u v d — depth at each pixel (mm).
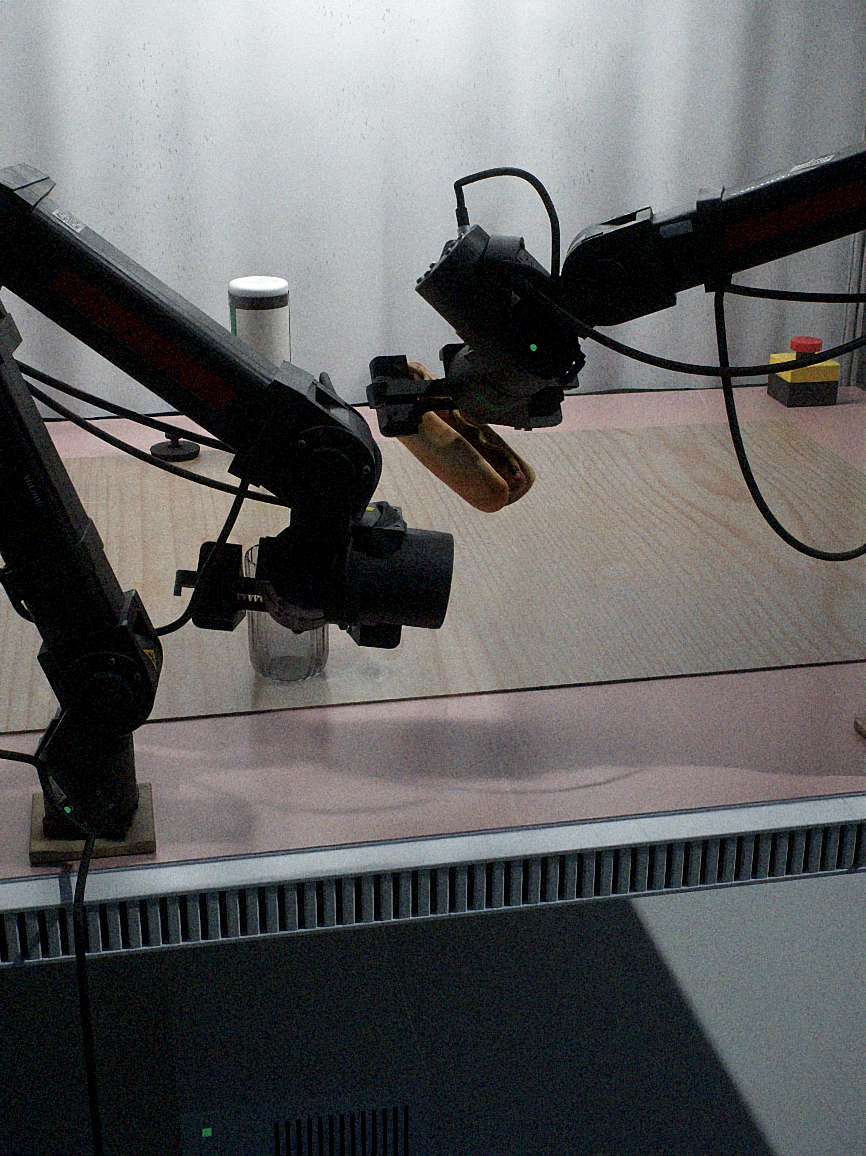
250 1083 1468
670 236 1045
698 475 1772
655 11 1941
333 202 1942
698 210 1038
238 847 1049
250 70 1870
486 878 1055
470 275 1070
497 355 1086
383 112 1927
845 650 1340
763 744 1188
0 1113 1589
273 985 1605
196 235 1928
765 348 2129
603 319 1068
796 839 1091
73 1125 1574
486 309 1073
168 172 1897
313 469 949
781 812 1102
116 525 1611
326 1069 1486
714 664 1312
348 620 982
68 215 932
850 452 1862
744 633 1371
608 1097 1616
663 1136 1564
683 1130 1572
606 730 1207
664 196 2024
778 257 1045
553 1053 1679
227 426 948
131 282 915
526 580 1481
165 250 1929
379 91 1916
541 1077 1644
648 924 1900
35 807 1078
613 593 1453
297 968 1631
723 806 1106
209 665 1305
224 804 1101
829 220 1029
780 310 2116
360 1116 1468
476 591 1455
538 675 1291
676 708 1242
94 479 1746
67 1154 1536
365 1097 1461
